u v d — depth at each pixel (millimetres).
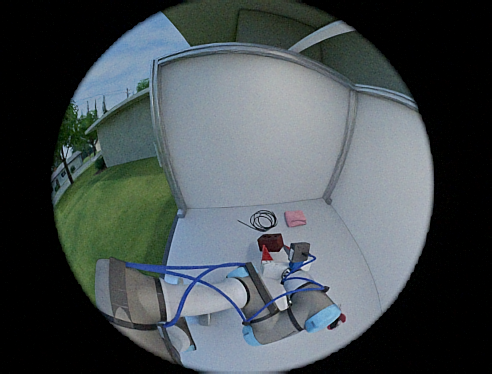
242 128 462
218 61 281
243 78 337
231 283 146
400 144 146
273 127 468
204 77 317
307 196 737
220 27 409
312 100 392
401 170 164
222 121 436
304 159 572
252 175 599
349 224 512
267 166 578
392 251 151
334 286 277
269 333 76
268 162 565
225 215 657
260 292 143
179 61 247
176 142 457
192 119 413
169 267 92
